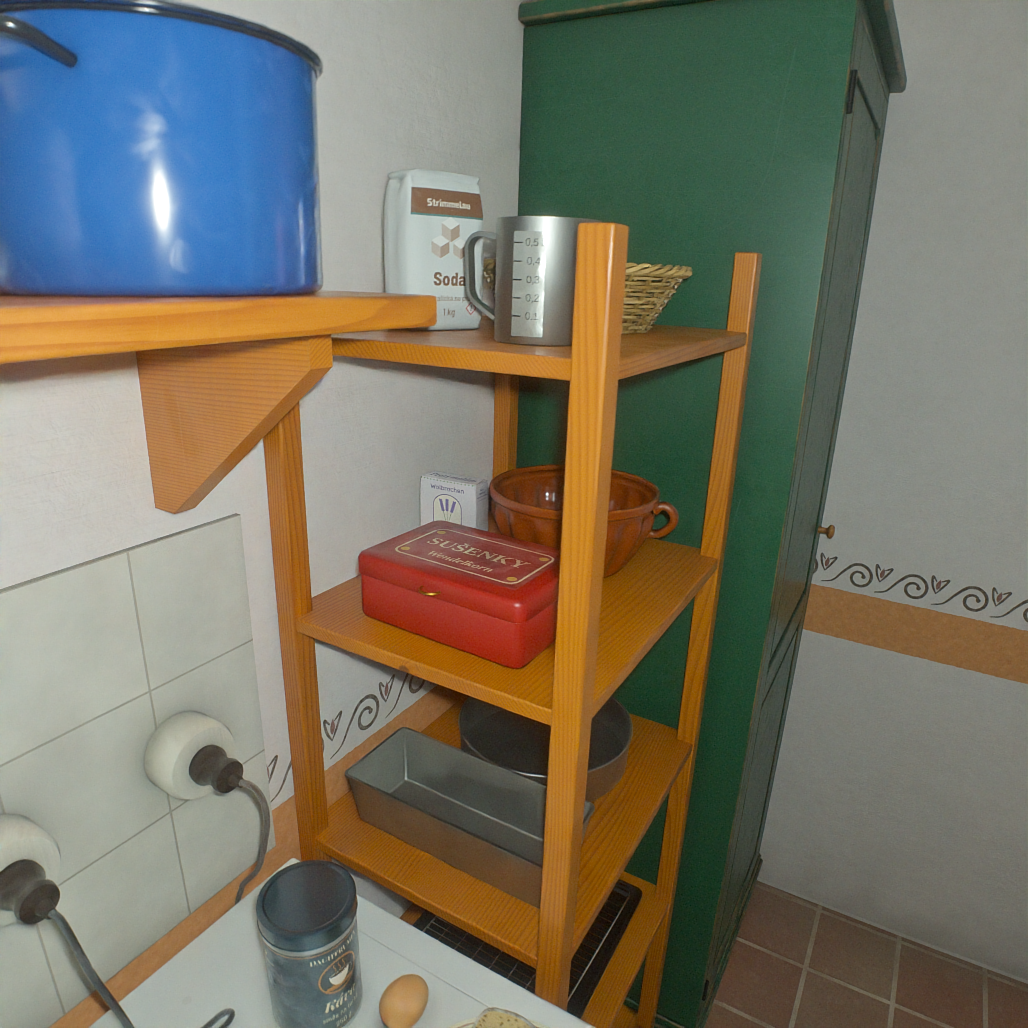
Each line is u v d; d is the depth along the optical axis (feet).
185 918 2.582
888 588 5.081
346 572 3.069
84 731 2.107
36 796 2.006
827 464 4.710
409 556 2.603
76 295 1.301
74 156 1.210
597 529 1.935
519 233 2.027
